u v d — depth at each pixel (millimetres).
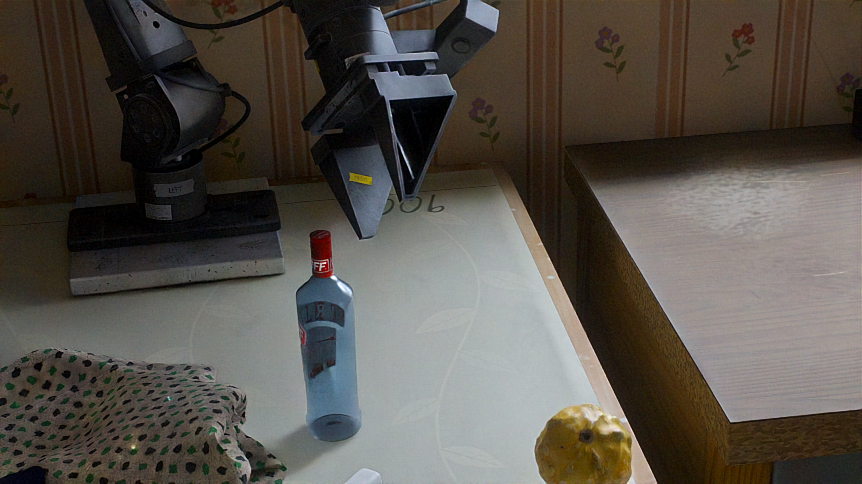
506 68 1477
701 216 1347
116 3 1215
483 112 1494
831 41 1513
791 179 1418
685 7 1475
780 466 1088
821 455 1055
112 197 1384
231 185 1402
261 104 1457
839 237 1298
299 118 1469
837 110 1549
